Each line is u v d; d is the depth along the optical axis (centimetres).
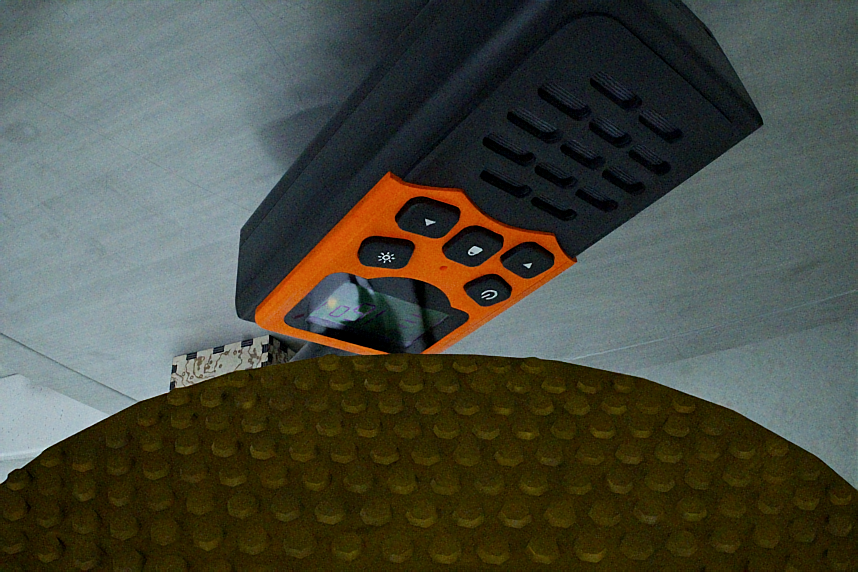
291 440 6.7
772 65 14.8
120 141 16.1
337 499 5.8
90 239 19.8
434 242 13.4
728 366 33.6
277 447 6.5
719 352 34.2
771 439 6.4
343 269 13.8
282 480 6.1
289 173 14.7
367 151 11.9
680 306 26.2
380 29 13.7
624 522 5.6
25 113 14.8
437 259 13.9
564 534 5.5
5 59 13.2
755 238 21.9
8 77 13.7
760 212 20.4
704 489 5.9
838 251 23.0
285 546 5.3
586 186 12.8
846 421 29.6
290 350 27.5
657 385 7.5
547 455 6.3
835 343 31.7
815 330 32.4
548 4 9.1
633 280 24.0
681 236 21.5
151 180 17.5
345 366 8.0
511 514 5.6
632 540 5.3
